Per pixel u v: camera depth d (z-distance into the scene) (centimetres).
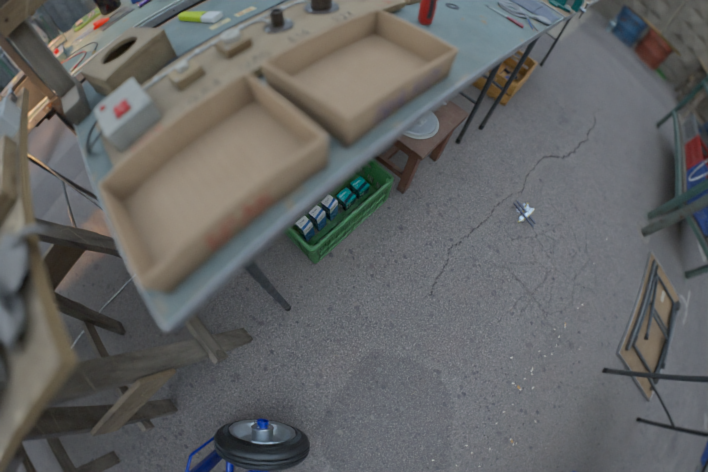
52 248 50.1
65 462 52.5
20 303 14.1
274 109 29.1
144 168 27.2
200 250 23.8
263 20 36.1
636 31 173.0
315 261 98.8
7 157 17.6
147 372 44.7
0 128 18.6
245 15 40.9
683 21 106.9
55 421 28.7
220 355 68.9
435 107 34.6
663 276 99.2
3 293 13.3
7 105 19.4
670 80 188.7
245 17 40.6
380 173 99.0
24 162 20.6
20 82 29.7
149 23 44.7
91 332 68.4
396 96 28.7
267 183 23.9
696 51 117.1
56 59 26.0
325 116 28.0
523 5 46.9
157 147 26.6
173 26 41.5
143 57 31.6
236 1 43.6
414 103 32.7
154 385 47.6
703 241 78.8
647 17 156.8
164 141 26.8
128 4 50.7
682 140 102.3
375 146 30.5
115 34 43.7
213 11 40.0
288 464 60.2
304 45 30.5
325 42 32.5
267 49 33.4
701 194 71.5
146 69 33.6
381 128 31.2
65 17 126.2
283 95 31.1
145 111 26.9
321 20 36.0
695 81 136.2
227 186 28.3
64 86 30.1
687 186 87.0
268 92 26.9
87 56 41.6
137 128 27.6
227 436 63.5
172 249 26.1
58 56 40.9
